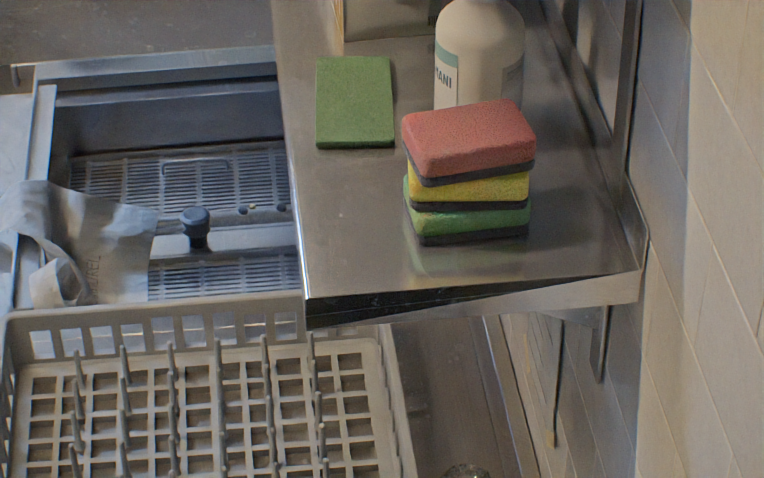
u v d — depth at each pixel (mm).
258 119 2628
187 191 2703
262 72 2611
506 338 1929
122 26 1838
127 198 2545
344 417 1927
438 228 1231
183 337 1998
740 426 997
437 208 1224
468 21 1277
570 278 1212
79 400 1906
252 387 1982
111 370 1993
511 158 1204
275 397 1955
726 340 1016
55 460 1867
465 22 1277
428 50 1473
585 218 1268
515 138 1201
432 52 1470
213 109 2604
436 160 1185
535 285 1212
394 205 1282
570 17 1420
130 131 2611
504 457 1857
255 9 1846
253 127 2636
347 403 1963
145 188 2566
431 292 1204
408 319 1220
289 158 1339
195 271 2397
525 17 1521
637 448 1285
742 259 970
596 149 1340
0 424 1824
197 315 2096
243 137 2647
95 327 2076
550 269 1217
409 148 1217
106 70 2583
